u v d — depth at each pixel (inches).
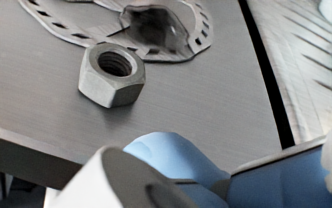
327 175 1.97
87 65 5.86
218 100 7.75
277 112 10.09
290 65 11.81
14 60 6.02
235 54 9.62
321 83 12.53
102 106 6.19
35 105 5.54
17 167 5.51
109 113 6.15
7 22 6.66
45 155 5.19
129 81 5.98
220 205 2.13
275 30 13.60
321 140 2.22
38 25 7.01
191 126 6.80
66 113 5.73
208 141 6.70
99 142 5.61
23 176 5.71
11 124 5.06
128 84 5.94
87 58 5.96
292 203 2.08
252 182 2.39
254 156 6.95
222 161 6.47
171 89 7.33
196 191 2.09
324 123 10.58
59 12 7.65
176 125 6.64
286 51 12.55
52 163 5.35
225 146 6.80
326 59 14.95
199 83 7.90
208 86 7.97
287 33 14.77
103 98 6.02
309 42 15.25
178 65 8.05
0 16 6.70
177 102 7.12
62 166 5.39
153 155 2.73
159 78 7.43
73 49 6.94
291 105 9.75
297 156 2.28
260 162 2.50
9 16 6.82
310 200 2.00
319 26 18.41
